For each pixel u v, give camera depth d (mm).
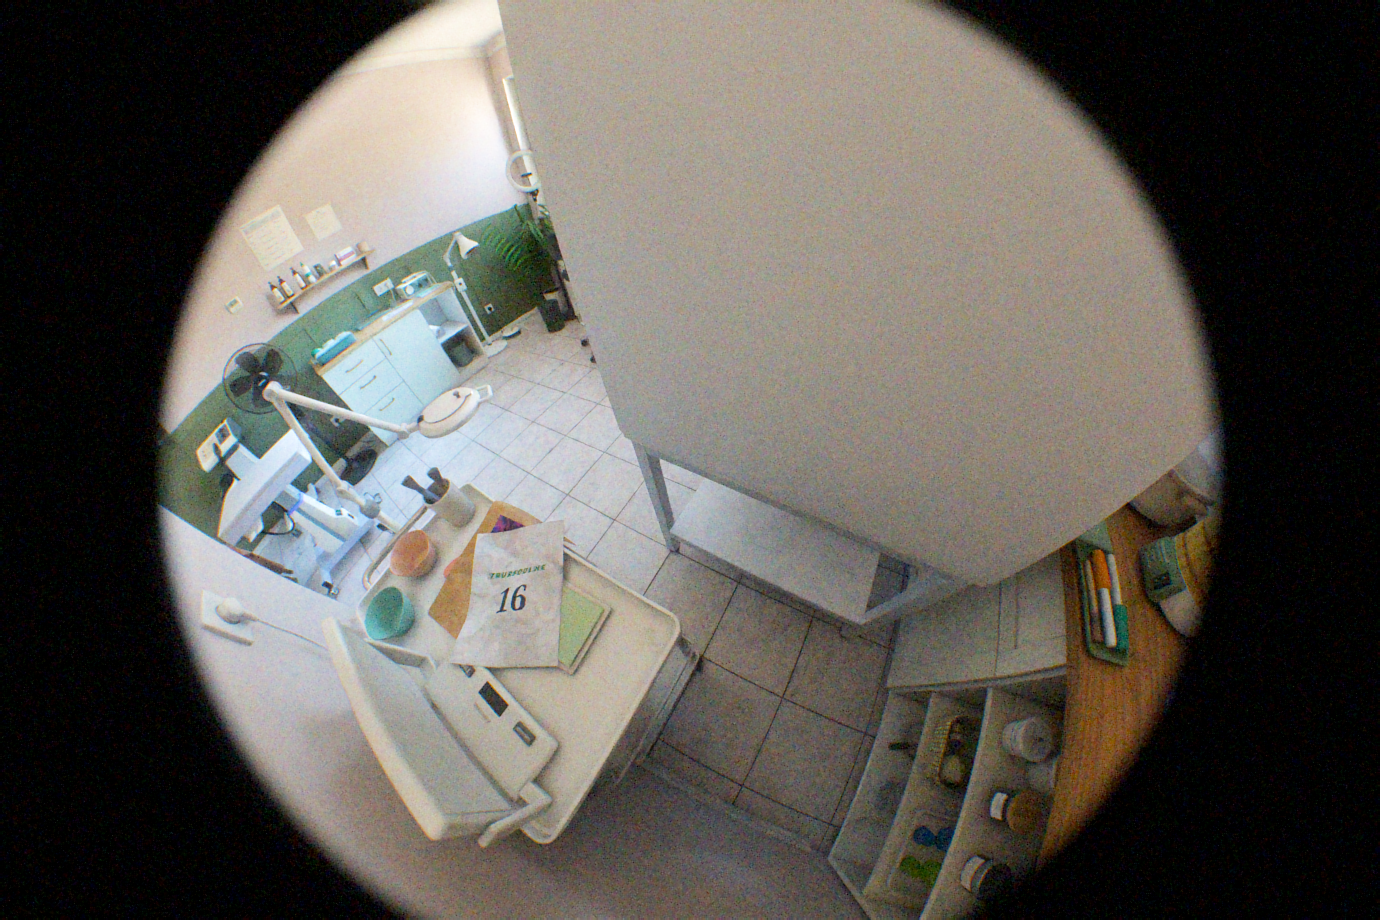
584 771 332
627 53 178
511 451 1822
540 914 174
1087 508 252
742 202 260
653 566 1313
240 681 156
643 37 162
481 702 370
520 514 583
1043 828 250
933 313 243
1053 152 101
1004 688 440
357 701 196
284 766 132
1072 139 86
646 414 630
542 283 3124
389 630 442
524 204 2502
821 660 1025
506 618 456
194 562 186
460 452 1863
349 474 1792
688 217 297
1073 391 200
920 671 716
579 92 223
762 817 723
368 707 197
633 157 266
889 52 112
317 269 1273
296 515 1064
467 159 1830
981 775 361
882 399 340
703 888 337
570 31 167
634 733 585
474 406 715
